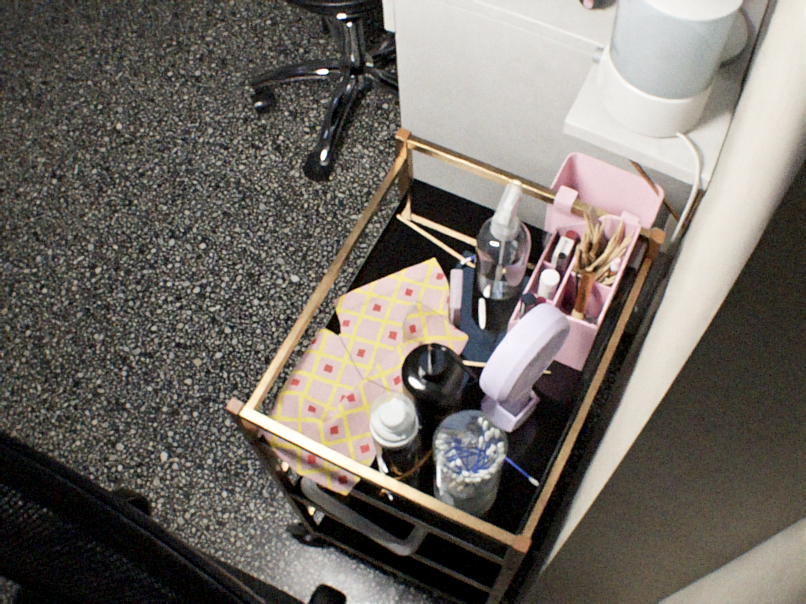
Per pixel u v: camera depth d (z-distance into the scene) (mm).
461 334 1047
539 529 1614
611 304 1101
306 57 2139
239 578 1034
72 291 1861
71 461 1686
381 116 2048
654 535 650
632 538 682
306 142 2019
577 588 945
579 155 1137
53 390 1756
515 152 1453
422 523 986
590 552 780
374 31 2173
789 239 291
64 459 1688
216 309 1833
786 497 476
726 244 435
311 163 1928
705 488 521
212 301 1842
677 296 722
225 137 2034
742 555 597
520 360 843
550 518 1623
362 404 1039
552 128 1353
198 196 1961
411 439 908
